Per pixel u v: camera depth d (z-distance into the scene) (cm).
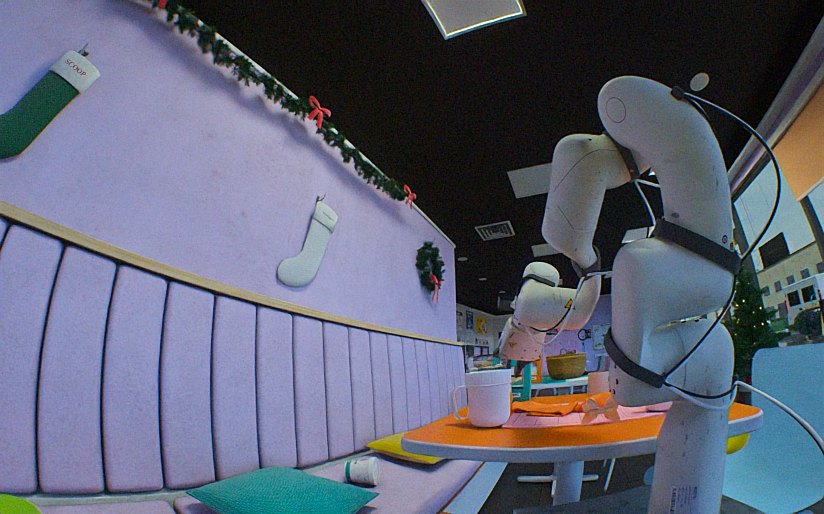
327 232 133.1
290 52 168.8
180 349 63.5
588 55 146.7
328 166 145.8
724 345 17.0
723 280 16.1
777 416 27.5
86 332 41.1
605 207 348.2
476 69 183.1
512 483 151.7
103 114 50.0
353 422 117.2
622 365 23.0
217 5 118.0
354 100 220.8
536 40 147.8
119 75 52.0
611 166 30.2
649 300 20.3
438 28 152.0
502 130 244.6
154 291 60.8
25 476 17.4
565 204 34.3
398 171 319.1
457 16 140.9
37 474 20.4
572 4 112.5
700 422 16.3
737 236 205.8
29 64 25.4
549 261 571.3
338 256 144.3
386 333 163.8
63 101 36.2
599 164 29.5
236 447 67.9
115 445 38.5
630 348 22.4
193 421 59.6
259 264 103.2
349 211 157.0
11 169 27.7
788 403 25.0
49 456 23.8
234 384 75.2
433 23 148.5
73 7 30.6
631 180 32.5
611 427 37.1
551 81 180.0
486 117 231.5
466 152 281.1
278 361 92.8
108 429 38.7
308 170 132.4
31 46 24.1
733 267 15.4
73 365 36.0
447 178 327.4
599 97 22.4
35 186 34.3
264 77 98.7
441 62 180.5
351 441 111.0
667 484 16.7
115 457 37.2
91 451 32.7
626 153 29.8
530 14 129.0
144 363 53.0
